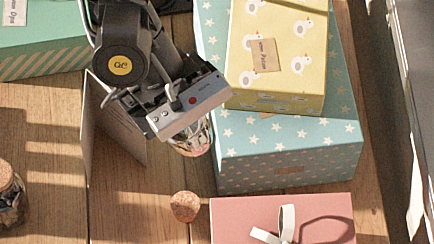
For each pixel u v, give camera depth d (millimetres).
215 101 1133
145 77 1173
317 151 1433
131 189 1520
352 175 1516
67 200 1510
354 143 1428
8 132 1559
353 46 1638
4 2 1543
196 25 1546
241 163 1433
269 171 1466
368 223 1502
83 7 1107
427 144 1220
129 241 1483
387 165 1619
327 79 1470
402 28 1293
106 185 1522
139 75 1093
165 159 1543
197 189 1522
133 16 1080
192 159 1544
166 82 1121
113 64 1085
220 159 1416
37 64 1573
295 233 1361
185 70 1187
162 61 1166
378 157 1679
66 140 1554
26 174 1528
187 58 1205
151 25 1133
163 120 1119
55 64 1582
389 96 1574
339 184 1529
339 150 1440
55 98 1587
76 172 1531
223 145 1420
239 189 1504
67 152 1545
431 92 1252
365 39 1716
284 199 1382
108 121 1519
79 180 1525
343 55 1489
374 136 1698
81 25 1529
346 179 1525
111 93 1152
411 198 1482
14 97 1586
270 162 1442
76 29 1525
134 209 1506
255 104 1427
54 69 1594
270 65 1408
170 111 1123
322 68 1408
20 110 1576
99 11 1100
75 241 1482
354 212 1509
